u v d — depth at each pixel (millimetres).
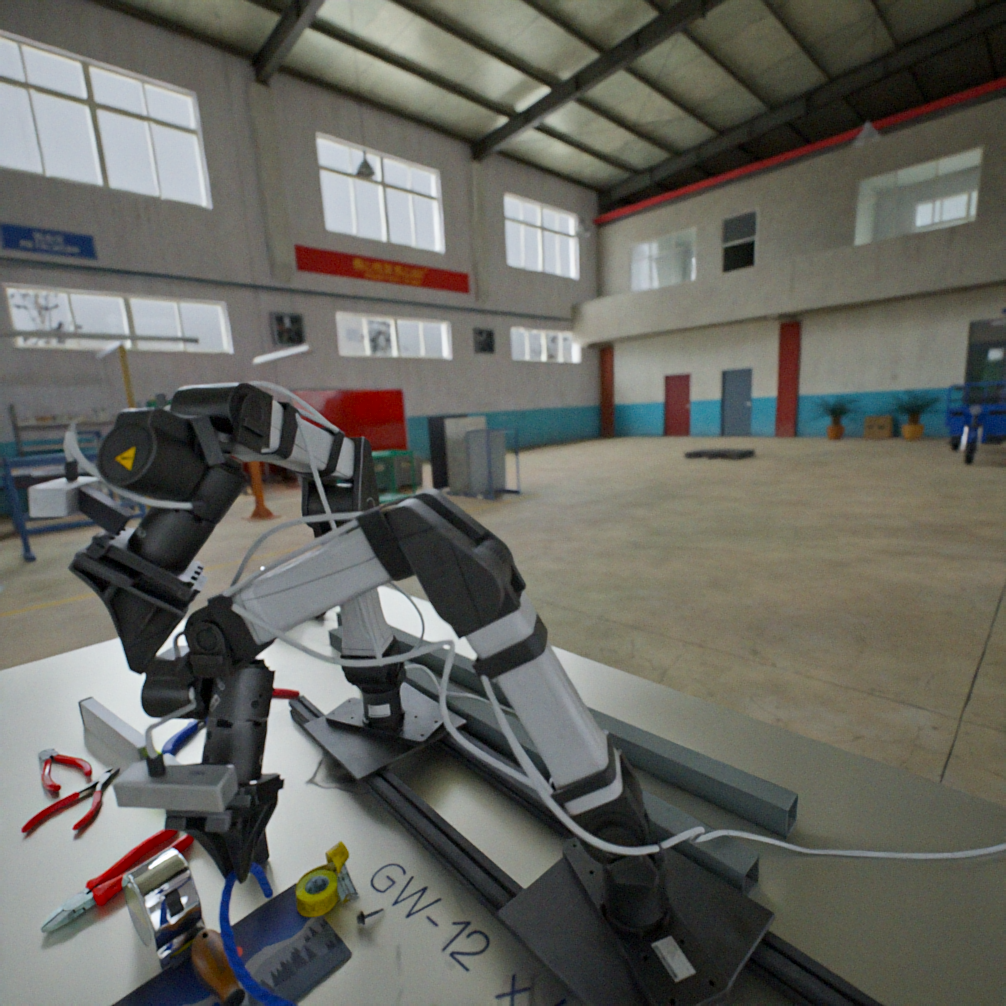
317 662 1234
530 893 579
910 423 13423
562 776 501
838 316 14894
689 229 17356
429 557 456
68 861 703
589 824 499
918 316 13690
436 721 893
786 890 607
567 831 691
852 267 13211
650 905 513
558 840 694
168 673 547
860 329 14592
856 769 793
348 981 535
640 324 17414
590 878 581
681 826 653
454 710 953
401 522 453
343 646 835
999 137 12159
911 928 557
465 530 514
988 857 635
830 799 738
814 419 15743
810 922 569
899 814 706
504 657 481
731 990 508
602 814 496
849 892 600
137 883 555
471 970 539
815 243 14979
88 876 678
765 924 531
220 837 534
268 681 555
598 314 18441
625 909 516
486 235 15834
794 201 15160
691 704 984
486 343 16585
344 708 945
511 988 520
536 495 8320
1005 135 12089
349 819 750
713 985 474
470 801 771
